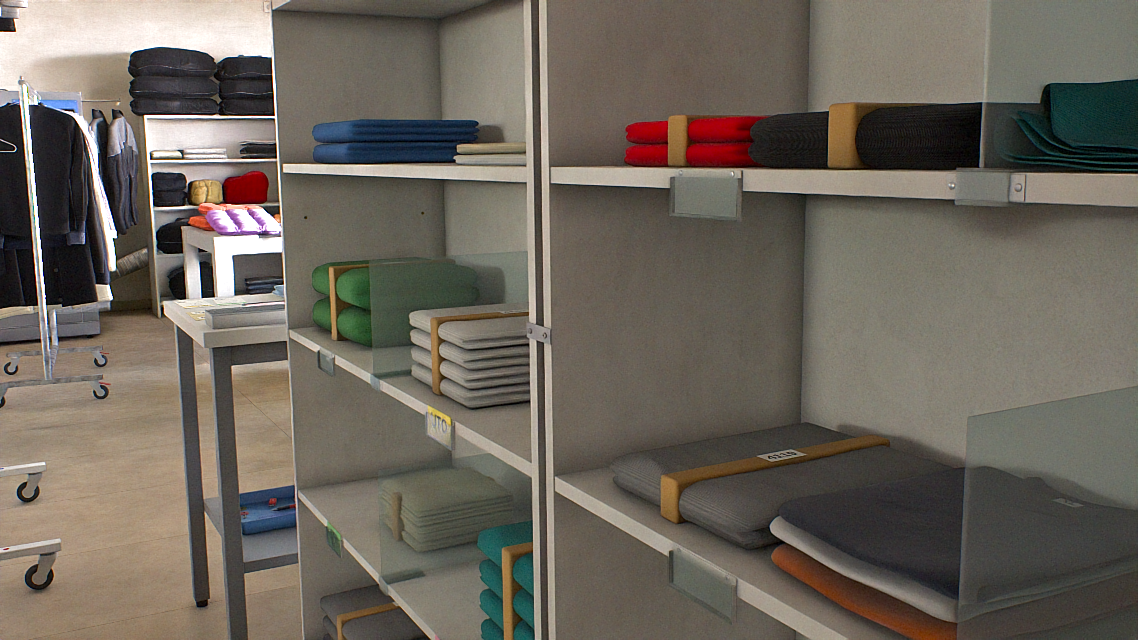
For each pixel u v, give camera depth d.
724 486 1.056
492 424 1.474
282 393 5.536
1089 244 1.016
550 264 1.196
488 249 2.250
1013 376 1.106
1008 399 1.113
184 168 8.451
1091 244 1.014
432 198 2.431
